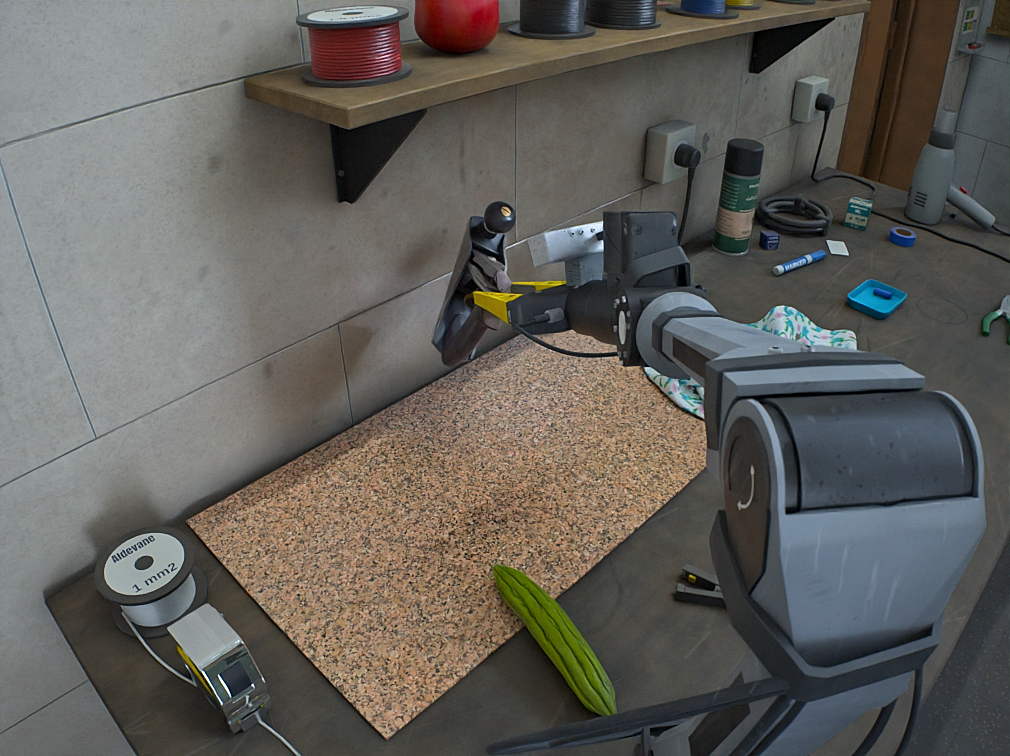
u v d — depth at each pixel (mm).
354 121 590
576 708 642
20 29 519
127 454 754
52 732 812
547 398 998
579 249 631
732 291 1242
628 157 1174
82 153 600
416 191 894
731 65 1283
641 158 1201
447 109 874
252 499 846
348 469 888
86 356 679
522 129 978
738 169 1256
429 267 964
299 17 637
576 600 739
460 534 805
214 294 756
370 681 659
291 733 620
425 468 889
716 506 841
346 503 842
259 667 673
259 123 711
